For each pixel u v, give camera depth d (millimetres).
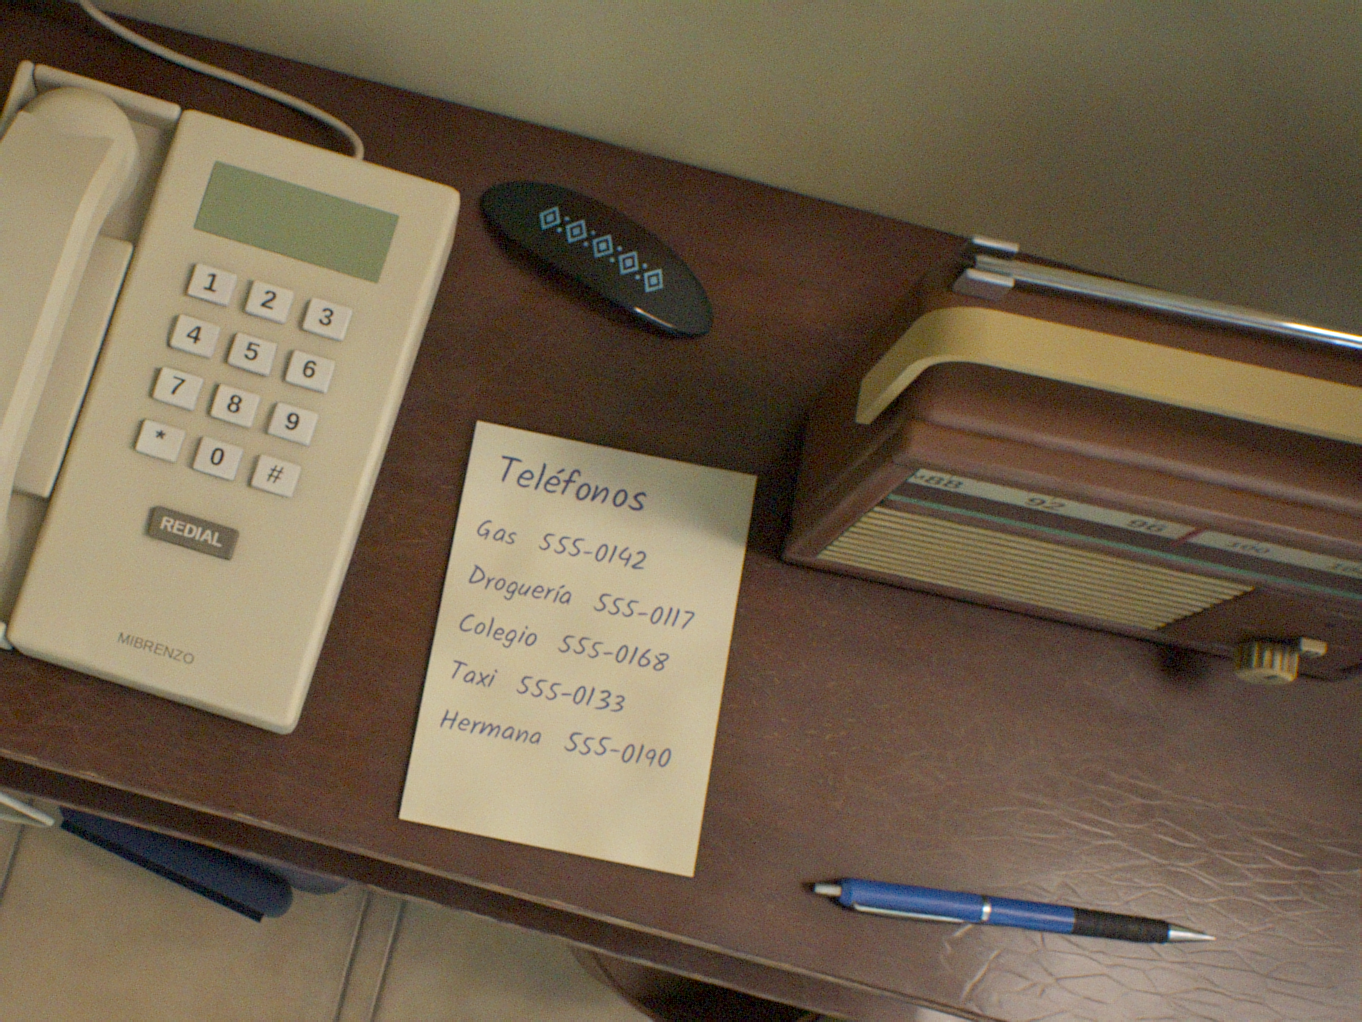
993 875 607
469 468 628
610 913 600
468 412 635
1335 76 511
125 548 590
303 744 608
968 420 493
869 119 599
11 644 605
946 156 609
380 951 1449
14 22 661
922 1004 599
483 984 1447
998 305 500
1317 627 564
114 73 658
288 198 602
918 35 545
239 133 605
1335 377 499
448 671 613
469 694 612
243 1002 1437
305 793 605
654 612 621
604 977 1190
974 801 612
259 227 601
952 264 504
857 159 626
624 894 602
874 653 622
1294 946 606
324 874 848
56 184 569
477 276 646
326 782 606
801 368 643
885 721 617
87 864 1456
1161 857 610
